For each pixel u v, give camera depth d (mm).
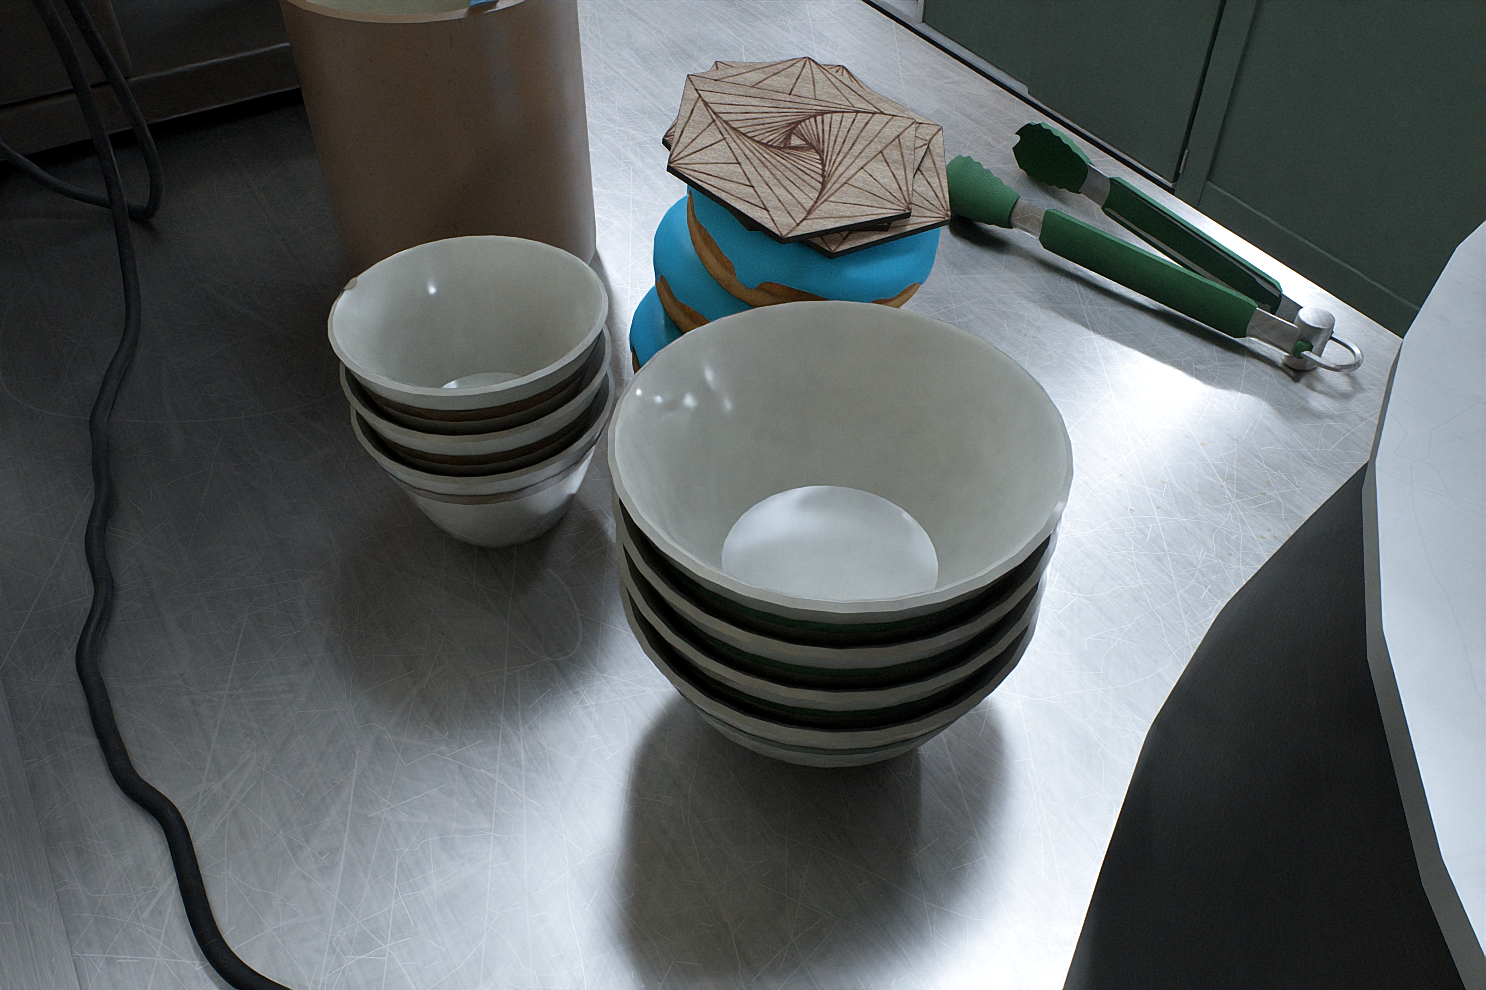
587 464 512
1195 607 504
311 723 462
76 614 498
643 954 401
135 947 401
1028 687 476
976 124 780
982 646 397
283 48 765
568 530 532
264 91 774
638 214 706
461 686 475
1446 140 1772
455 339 523
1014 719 465
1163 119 2189
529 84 557
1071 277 665
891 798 441
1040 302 649
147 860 423
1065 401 593
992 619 365
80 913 410
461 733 460
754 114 469
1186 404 592
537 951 401
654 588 382
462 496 477
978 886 418
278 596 506
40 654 484
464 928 407
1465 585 129
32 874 389
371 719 464
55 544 525
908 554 431
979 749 456
